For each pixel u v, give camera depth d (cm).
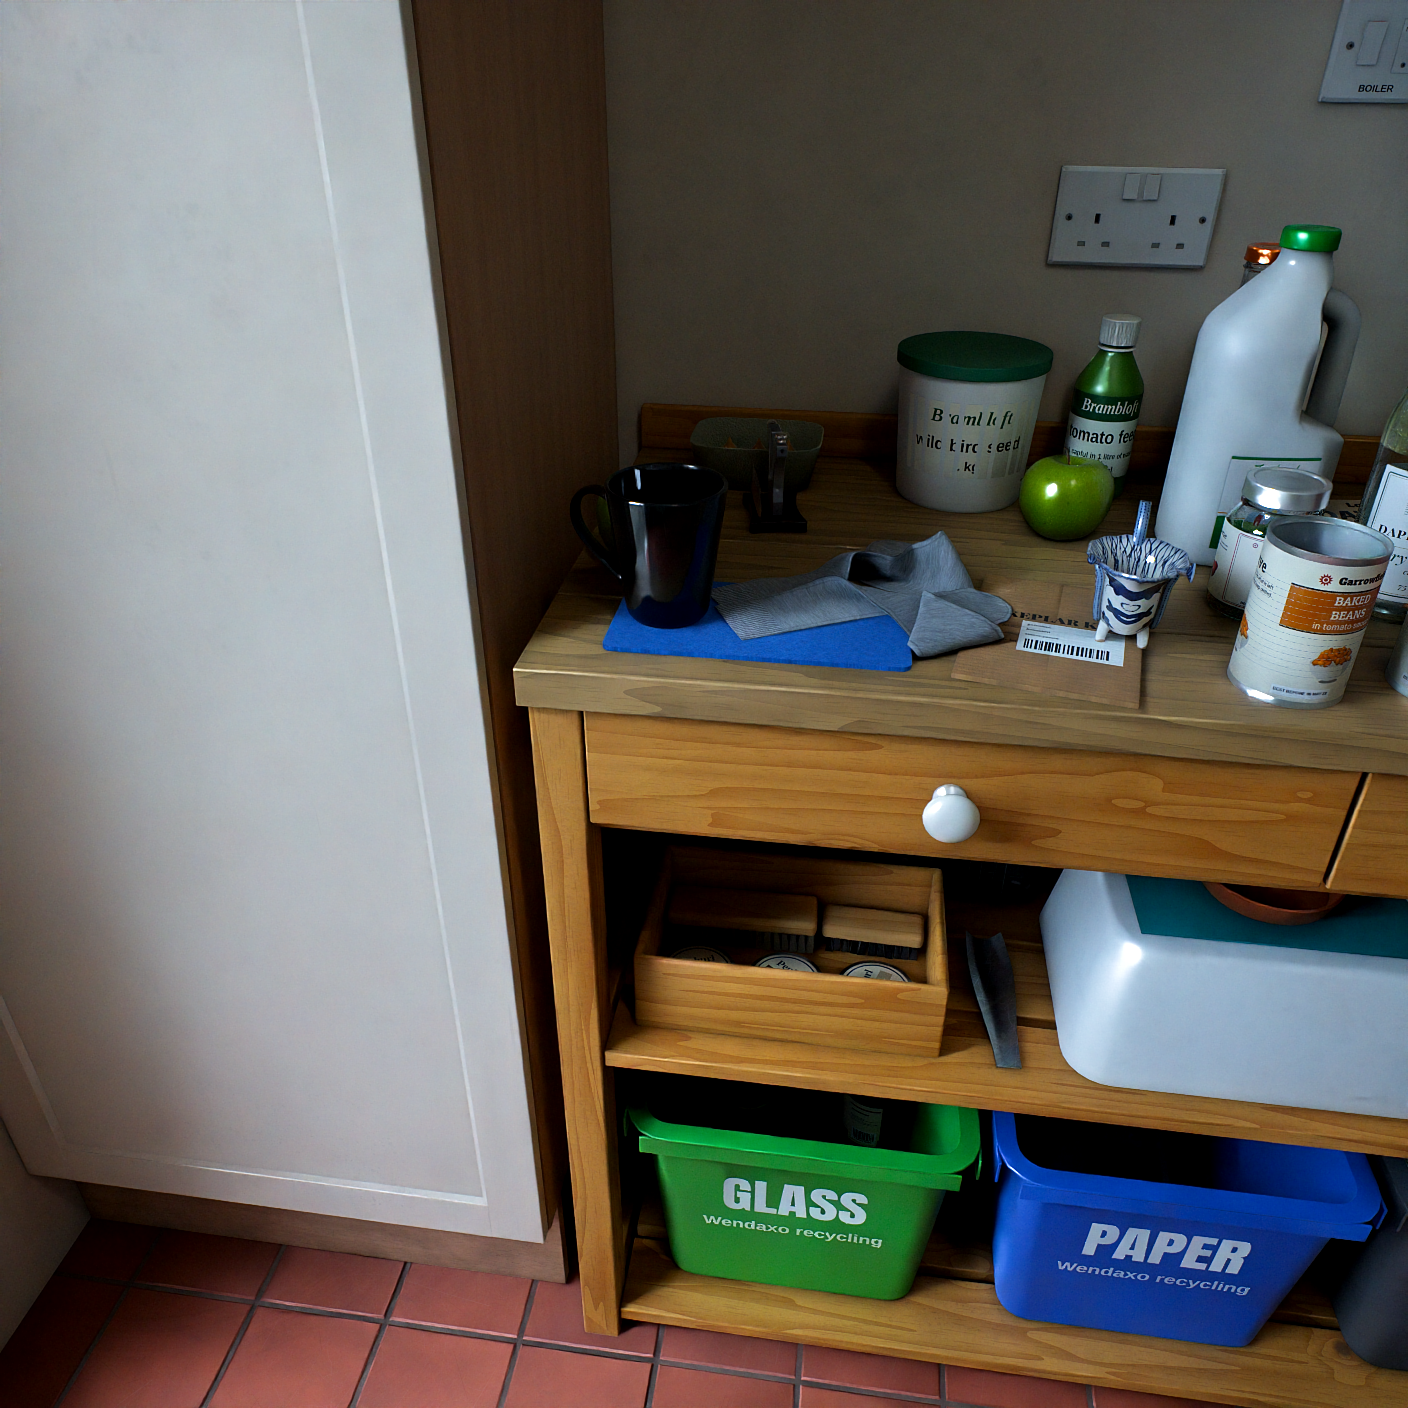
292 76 64.2
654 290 115.6
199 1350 124.5
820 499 109.3
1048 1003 107.8
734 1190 115.6
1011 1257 117.4
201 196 68.3
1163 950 94.2
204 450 77.1
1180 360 112.0
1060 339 112.6
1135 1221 109.0
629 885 125.3
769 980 99.9
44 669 89.0
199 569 82.1
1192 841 81.4
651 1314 123.3
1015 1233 114.6
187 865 98.0
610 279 114.4
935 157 105.8
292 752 89.8
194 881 98.9
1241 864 81.8
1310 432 89.4
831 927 111.1
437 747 86.8
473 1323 127.2
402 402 72.8
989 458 103.3
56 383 76.1
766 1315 123.1
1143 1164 135.5
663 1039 103.8
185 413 75.9
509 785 92.5
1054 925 112.2
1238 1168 130.2
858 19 101.0
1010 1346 120.3
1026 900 119.8
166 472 78.4
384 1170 117.0
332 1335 126.0
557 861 90.9
